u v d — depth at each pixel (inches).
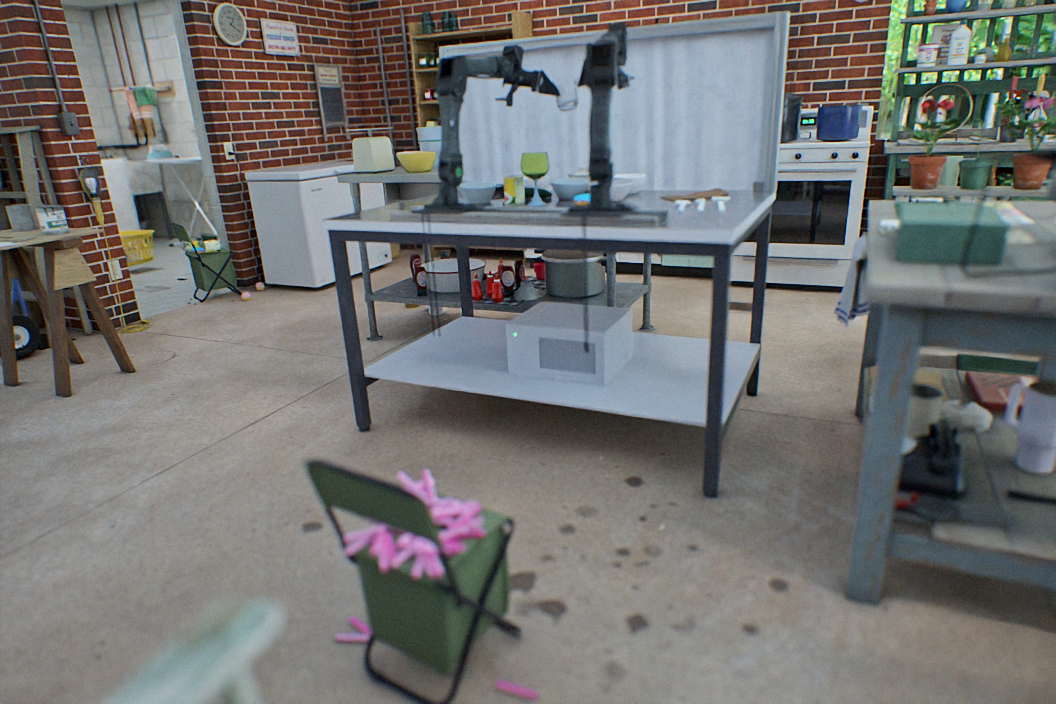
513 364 100.33
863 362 100.10
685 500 83.37
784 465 90.19
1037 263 57.68
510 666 59.70
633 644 61.45
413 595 53.51
